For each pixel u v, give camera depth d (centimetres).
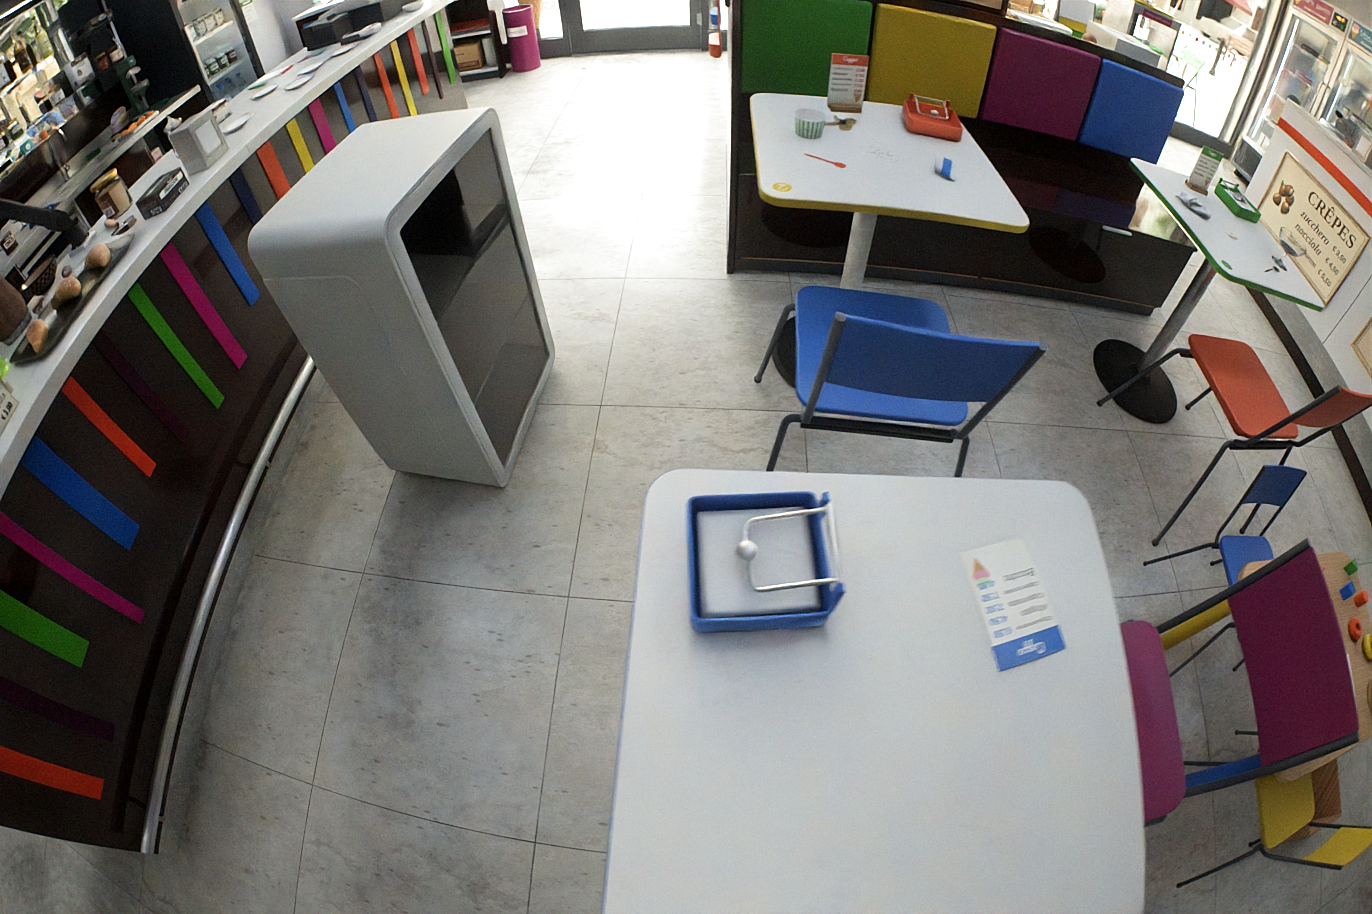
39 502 72.1
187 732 110.6
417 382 120.1
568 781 114.2
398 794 111.4
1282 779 54.4
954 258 186.3
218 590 130.8
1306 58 186.3
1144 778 65.1
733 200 179.5
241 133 122.8
